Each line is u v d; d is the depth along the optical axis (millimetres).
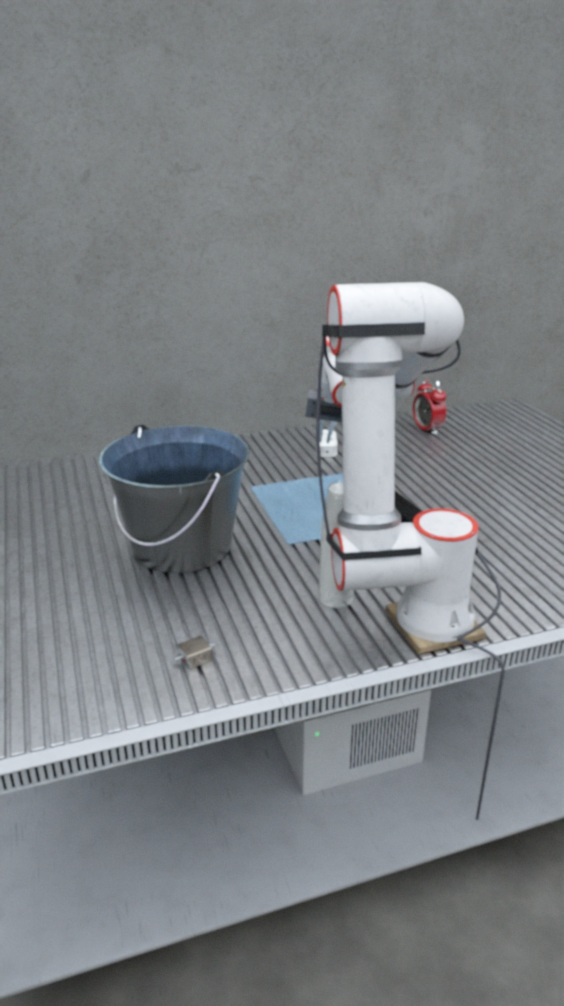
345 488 1312
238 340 2304
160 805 1871
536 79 2228
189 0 1866
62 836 1791
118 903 1640
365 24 2016
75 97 1884
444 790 1912
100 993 1691
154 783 1933
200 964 1748
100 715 1254
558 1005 1668
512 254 2465
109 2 1817
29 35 1797
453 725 2115
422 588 1364
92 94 1892
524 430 2339
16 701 1267
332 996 1685
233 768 1977
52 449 2276
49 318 2103
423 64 2108
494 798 1890
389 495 1299
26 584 1579
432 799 1887
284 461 2133
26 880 1689
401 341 1225
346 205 2220
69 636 1423
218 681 1311
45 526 1824
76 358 2176
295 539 1743
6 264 2006
